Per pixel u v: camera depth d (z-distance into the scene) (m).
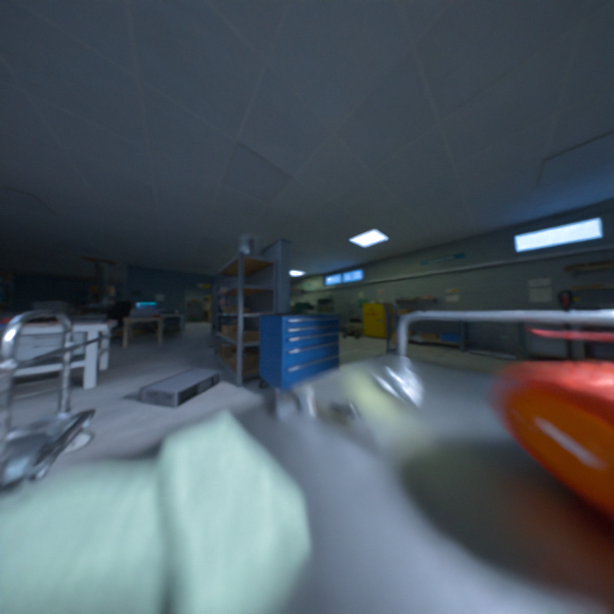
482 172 1.780
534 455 0.141
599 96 1.148
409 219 2.698
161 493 0.125
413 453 0.164
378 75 1.043
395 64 0.994
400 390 0.279
